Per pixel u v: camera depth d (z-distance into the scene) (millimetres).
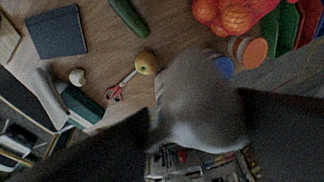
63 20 222
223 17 165
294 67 1364
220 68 279
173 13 262
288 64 1320
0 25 180
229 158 1847
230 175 1833
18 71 306
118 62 348
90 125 466
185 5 248
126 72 374
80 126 479
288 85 1684
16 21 196
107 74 373
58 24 226
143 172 58
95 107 441
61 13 209
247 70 1390
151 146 60
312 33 206
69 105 379
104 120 543
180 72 50
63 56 290
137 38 303
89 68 350
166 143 2679
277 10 226
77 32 252
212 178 2099
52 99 295
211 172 2211
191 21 277
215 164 1997
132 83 406
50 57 283
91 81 385
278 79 1545
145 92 438
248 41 238
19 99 686
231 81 1512
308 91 1941
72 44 271
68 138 1322
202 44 323
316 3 156
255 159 1488
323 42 985
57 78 358
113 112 504
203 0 199
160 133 60
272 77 1504
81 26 255
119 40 302
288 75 1491
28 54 273
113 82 396
